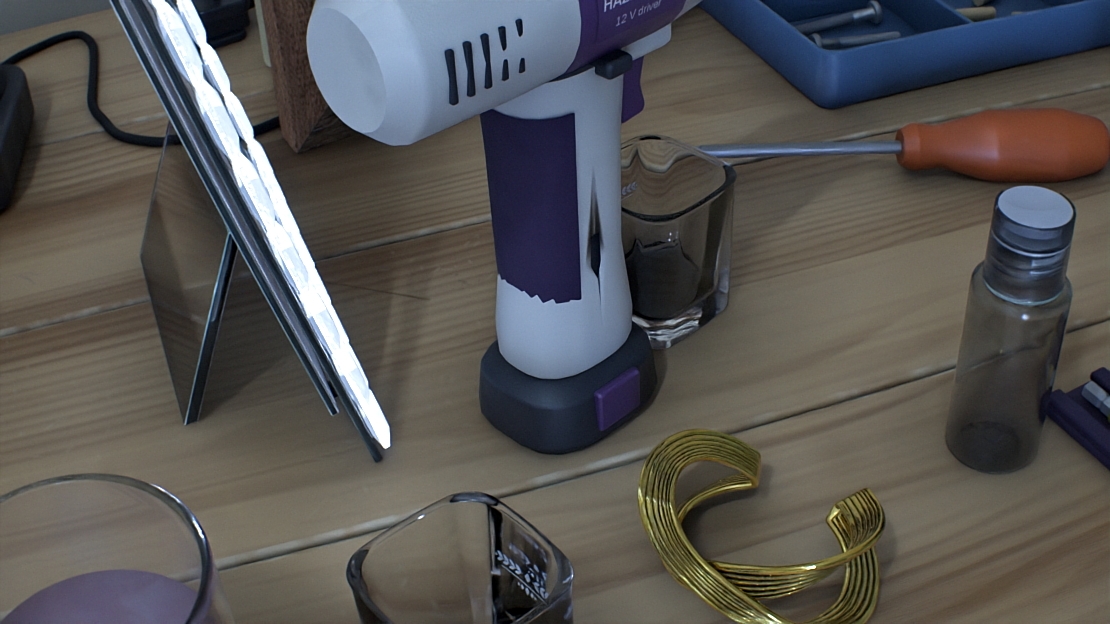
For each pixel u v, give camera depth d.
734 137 0.645
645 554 0.438
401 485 0.468
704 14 0.754
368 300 0.553
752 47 0.710
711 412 0.492
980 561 0.427
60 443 0.489
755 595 0.401
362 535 0.450
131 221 0.608
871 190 0.605
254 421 0.496
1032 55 0.694
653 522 0.415
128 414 0.501
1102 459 0.457
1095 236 0.571
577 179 0.425
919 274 0.553
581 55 0.391
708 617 0.416
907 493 0.454
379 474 0.472
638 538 0.444
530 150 0.413
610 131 0.427
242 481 0.471
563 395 0.465
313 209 0.609
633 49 0.421
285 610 0.423
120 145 0.666
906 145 0.595
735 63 0.705
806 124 0.653
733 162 0.628
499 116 0.411
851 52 0.646
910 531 0.440
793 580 0.394
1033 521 0.440
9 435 0.493
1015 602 0.412
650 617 0.417
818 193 0.604
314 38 0.367
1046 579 0.419
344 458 0.479
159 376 0.519
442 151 0.645
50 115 0.697
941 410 0.487
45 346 0.536
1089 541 0.431
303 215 0.606
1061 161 0.594
